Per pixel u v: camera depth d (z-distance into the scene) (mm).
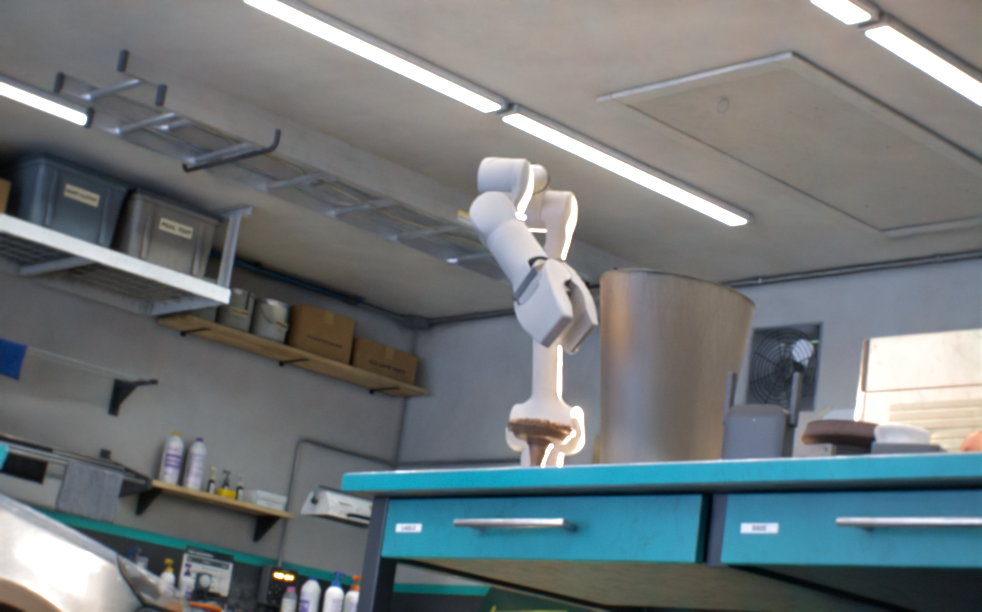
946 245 6711
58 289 7724
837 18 4935
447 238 6961
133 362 7940
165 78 5696
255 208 7487
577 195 6737
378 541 2910
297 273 8432
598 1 5041
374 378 8556
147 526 7909
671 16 5071
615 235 7161
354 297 8712
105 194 7105
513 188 2720
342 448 8655
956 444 3298
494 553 2706
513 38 5378
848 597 2573
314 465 8555
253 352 8358
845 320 7126
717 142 5957
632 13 5088
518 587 3104
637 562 2504
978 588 2327
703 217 6786
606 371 2685
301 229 7699
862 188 6197
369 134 6393
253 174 6395
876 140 5743
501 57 5535
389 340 8940
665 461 2615
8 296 7562
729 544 2386
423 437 8798
